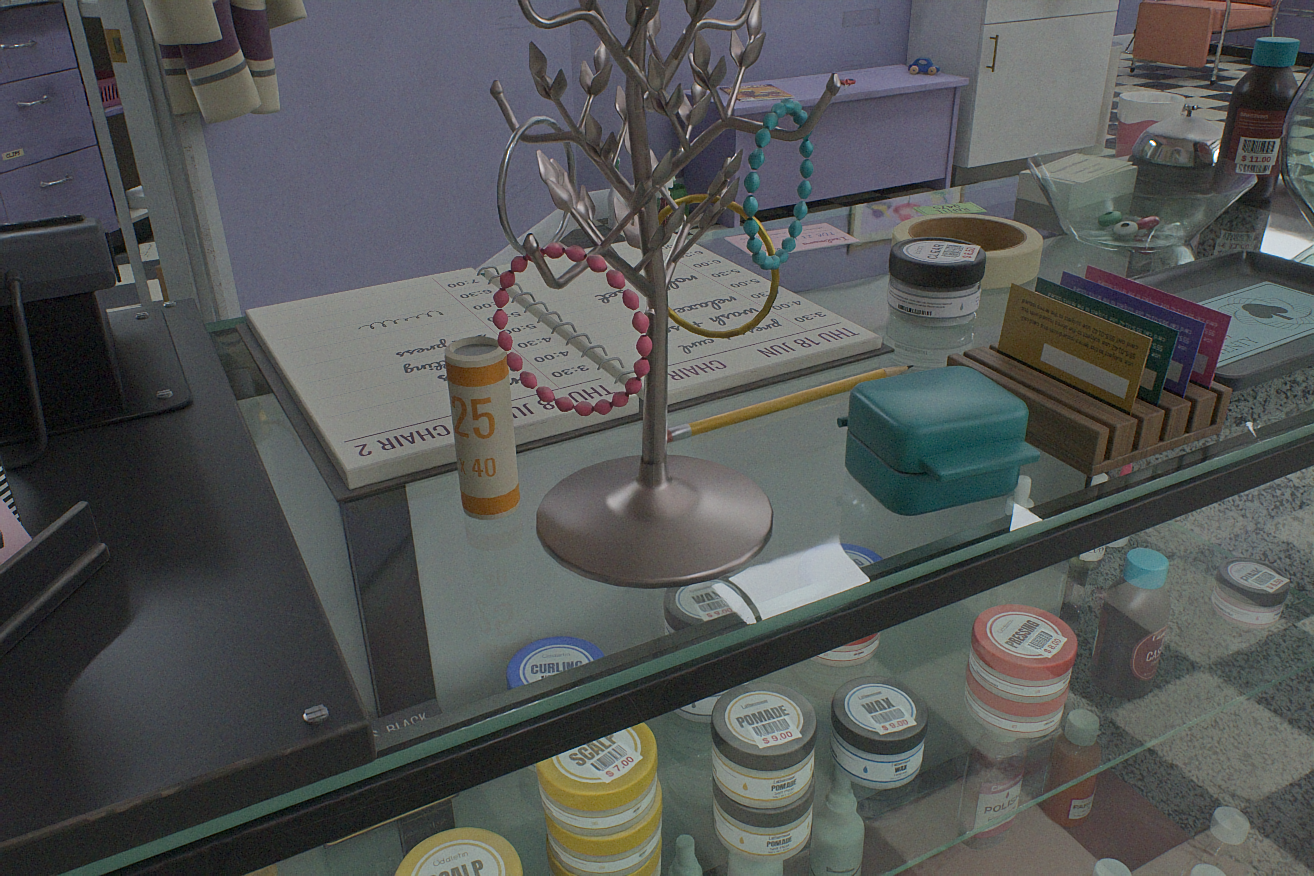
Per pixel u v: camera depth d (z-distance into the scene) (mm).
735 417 542
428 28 2948
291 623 378
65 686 351
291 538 427
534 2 3585
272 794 328
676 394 561
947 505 466
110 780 314
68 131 3674
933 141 4361
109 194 3879
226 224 2257
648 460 451
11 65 3431
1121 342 496
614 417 547
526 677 791
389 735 390
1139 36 6687
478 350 444
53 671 358
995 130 4460
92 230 491
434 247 3131
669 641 434
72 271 489
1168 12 6465
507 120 415
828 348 604
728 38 4212
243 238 2315
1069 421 494
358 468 489
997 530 501
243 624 378
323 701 342
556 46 3805
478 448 449
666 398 442
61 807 305
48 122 3592
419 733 391
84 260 490
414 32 2881
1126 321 513
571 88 3986
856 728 772
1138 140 953
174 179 2124
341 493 489
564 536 447
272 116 2358
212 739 328
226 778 318
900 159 4319
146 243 4096
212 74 1952
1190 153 913
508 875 635
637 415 552
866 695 804
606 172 404
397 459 496
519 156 3619
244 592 395
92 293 497
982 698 830
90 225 493
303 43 2431
